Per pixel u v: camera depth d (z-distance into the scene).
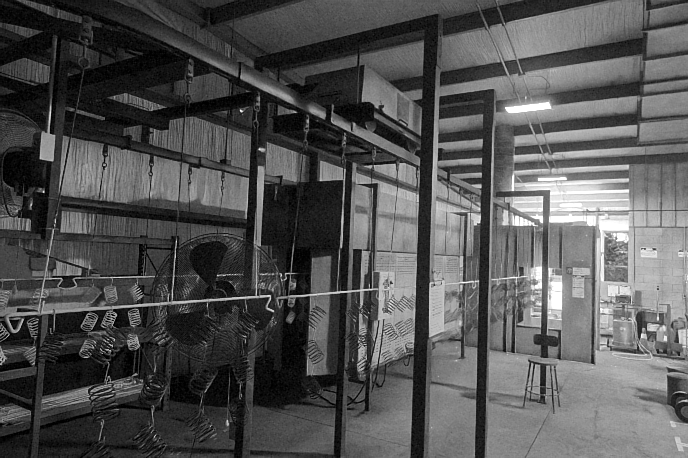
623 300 10.166
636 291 12.091
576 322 8.745
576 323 8.743
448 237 8.081
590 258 8.701
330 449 4.339
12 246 3.965
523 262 9.304
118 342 4.705
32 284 4.020
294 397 5.852
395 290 6.183
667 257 11.803
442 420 5.242
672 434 5.103
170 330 2.770
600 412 5.762
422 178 2.558
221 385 6.238
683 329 11.348
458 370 7.636
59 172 2.025
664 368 8.440
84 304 5.297
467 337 9.769
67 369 4.926
